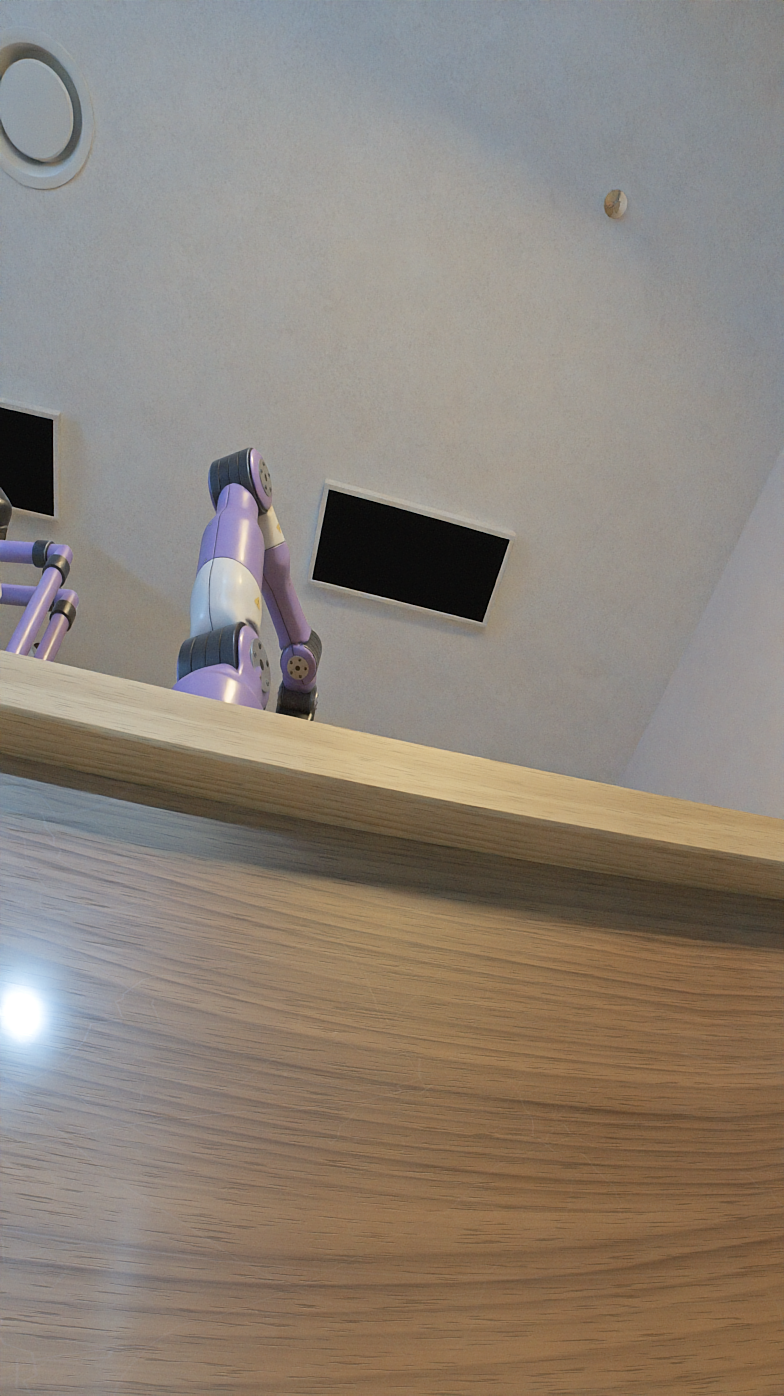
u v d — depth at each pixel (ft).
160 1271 0.887
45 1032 1.036
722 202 6.285
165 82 5.574
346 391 7.143
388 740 1.513
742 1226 1.146
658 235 6.443
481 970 1.345
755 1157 1.237
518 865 1.535
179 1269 0.895
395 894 1.400
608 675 9.232
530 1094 1.211
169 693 1.416
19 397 6.923
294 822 1.437
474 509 7.912
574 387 7.222
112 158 5.851
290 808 1.436
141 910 1.218
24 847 1.218
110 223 6.138
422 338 6.899
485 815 1.473
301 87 5.675
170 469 7.467
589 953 1.439
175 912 1.236
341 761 1.439
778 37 5.555
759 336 6.974
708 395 7.303
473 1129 1.144
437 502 7.847
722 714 8.093
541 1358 0.945
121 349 6.760
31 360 6.737
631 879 1.601
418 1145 1.103
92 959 1.134
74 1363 0.794
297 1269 0.939
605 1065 1.285
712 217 6.357
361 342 6.889
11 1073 0.982
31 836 1.236
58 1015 1.059
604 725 9.684
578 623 8.781
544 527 8.067
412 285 6.625
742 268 6.612
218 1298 0.887
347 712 9.347
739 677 7.880
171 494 7.619
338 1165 1.048
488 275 6.605
